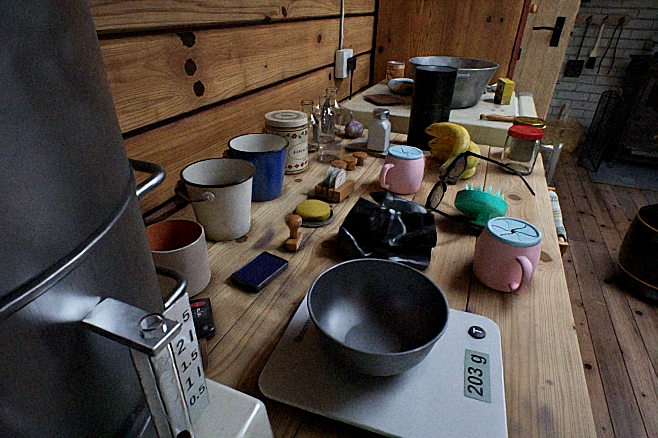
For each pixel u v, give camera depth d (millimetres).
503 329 468
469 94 1173
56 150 120
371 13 1584
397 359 332
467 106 1207
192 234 527
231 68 793
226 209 589
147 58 598
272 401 378
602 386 1341
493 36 1440
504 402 361
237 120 849
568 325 476
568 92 3551
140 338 130
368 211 594
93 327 135
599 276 1877
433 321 401
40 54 112
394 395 364
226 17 746
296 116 835
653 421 1228
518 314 491
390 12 1534
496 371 390
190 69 687
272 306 494
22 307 113
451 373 387
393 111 1167
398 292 444
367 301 451
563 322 480
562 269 576
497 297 518
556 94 3593
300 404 354
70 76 126
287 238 633
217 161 651
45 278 119
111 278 152
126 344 131
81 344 138
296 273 554
